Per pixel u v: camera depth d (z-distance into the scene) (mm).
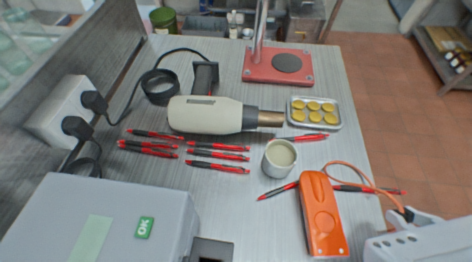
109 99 549
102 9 464
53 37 662
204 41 653
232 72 571
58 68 374
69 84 375
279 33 2238
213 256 294
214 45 641
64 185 250
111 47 507
